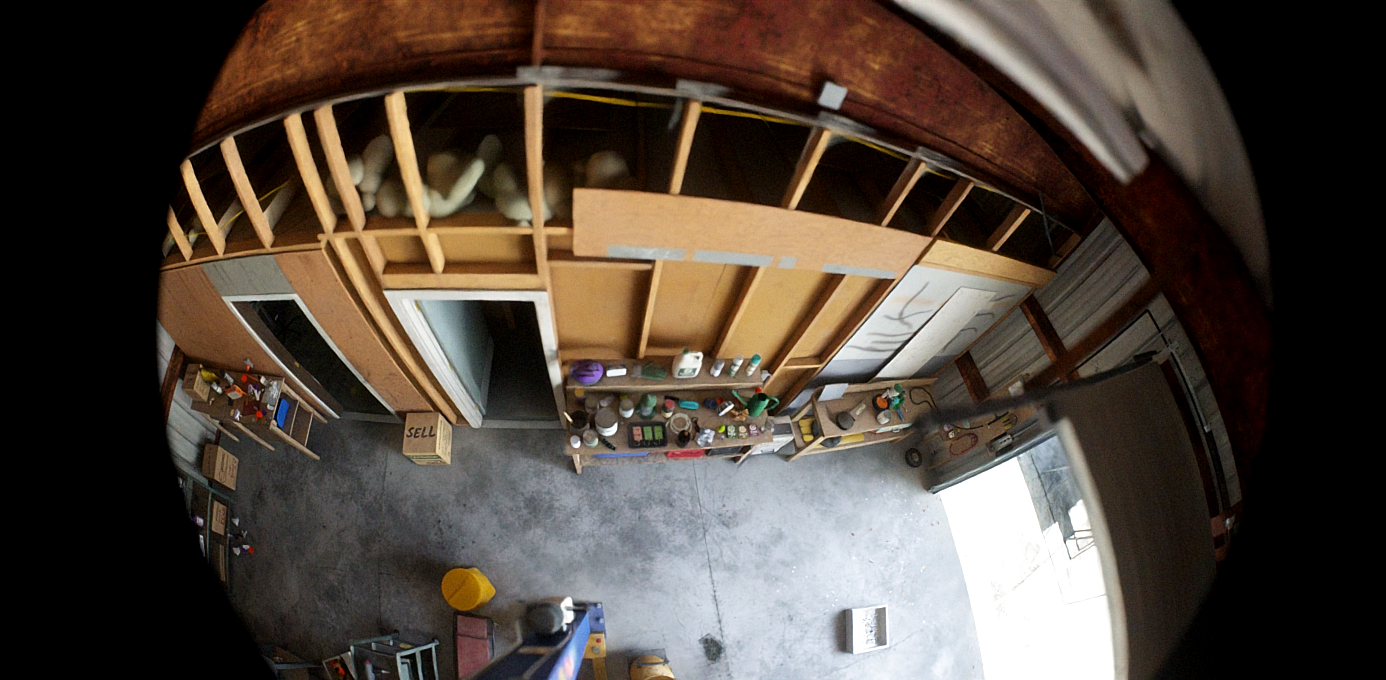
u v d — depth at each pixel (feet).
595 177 5.217
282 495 6.577
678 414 10.129
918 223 9.624
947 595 11.048
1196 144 0.938
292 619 4.360
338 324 5.781
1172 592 1.556
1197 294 1.613
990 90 4.701
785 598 10.211
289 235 4.058
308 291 4.828
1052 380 2.817
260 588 4.129
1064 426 2.300
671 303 7.971
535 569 8.958
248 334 4.918
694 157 8.309
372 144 4.039
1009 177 6.465
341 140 5.744
